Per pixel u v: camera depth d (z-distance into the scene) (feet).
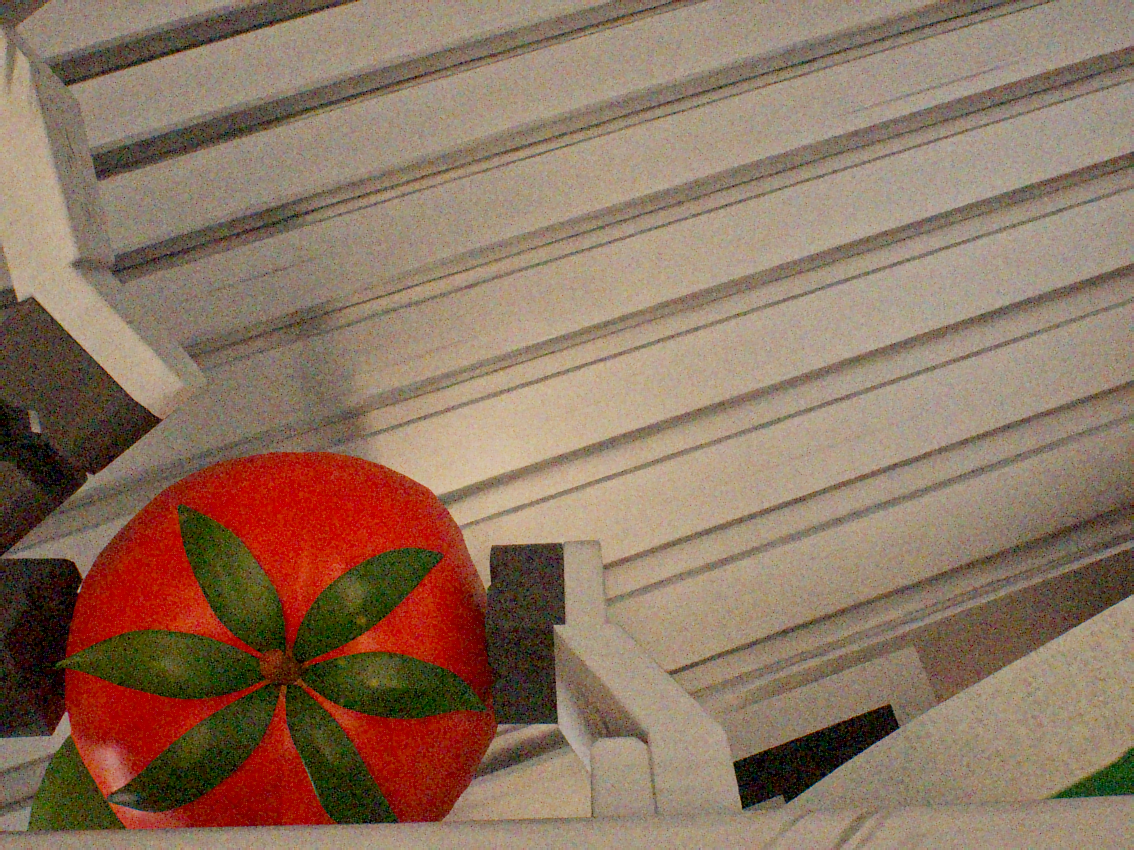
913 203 0.843
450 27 0.860
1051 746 0.533
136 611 0.342
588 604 0.348
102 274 0.333
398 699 0.346
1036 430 0.851
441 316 0.813
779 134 0.851
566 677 0.343
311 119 0.841
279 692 0.350
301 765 0.342
